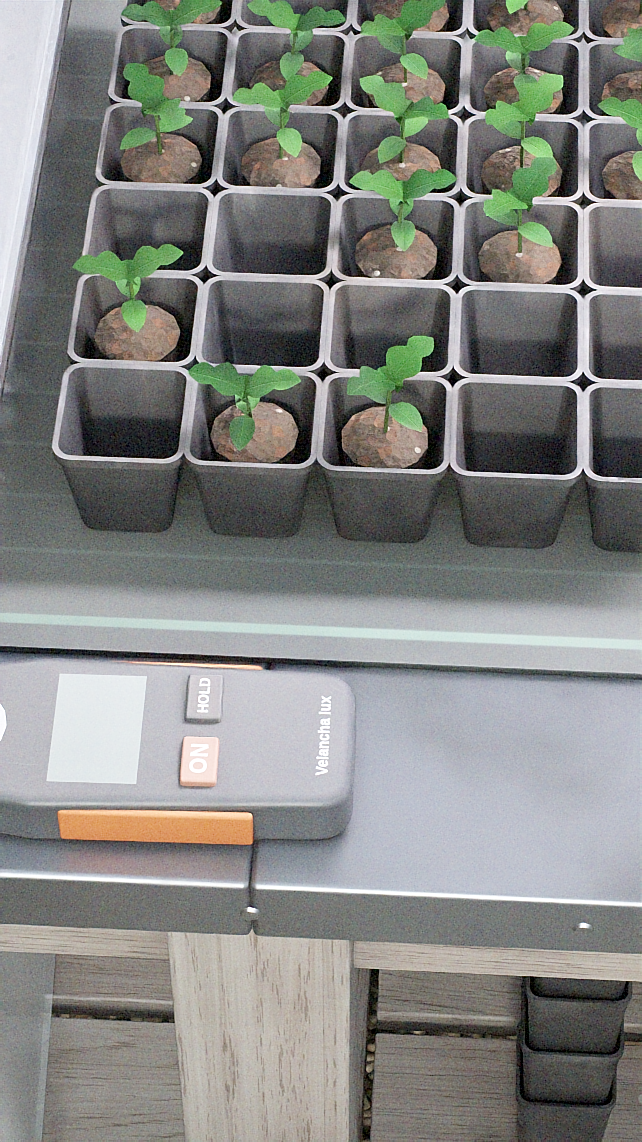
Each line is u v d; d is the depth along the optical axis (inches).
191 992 44.19
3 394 46.07
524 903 40.25
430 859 40.60
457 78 48.26
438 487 42.80
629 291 44.59
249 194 46.05
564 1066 57.47
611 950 41.06
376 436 43.00
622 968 44.69
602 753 41.74
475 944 41.15
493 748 41.81
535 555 43.89
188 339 45.62
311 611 43.22
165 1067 64.37
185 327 45.51
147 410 44.19
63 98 50.54
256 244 46.75
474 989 65.59
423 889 40.29
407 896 40.30
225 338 45.58
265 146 47.10
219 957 43.35
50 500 44.65
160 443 44.65
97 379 43.82
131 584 43.58
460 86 47.63
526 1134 59.89
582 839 40.80
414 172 44.93
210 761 40.30
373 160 46.91
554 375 45.70
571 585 43.51
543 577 43.61
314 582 43.58
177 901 40.74
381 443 42.92
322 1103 46.66
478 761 41.66
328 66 48.92
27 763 40.44
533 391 43.46
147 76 46.20
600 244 46.32
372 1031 76.84
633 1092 63.89
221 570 43.74
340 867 40.52
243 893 40.49
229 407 43.58
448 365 43.62
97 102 50.47
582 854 40.64
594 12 50.06
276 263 47.00
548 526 43.33
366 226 46.36
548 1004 55.52
